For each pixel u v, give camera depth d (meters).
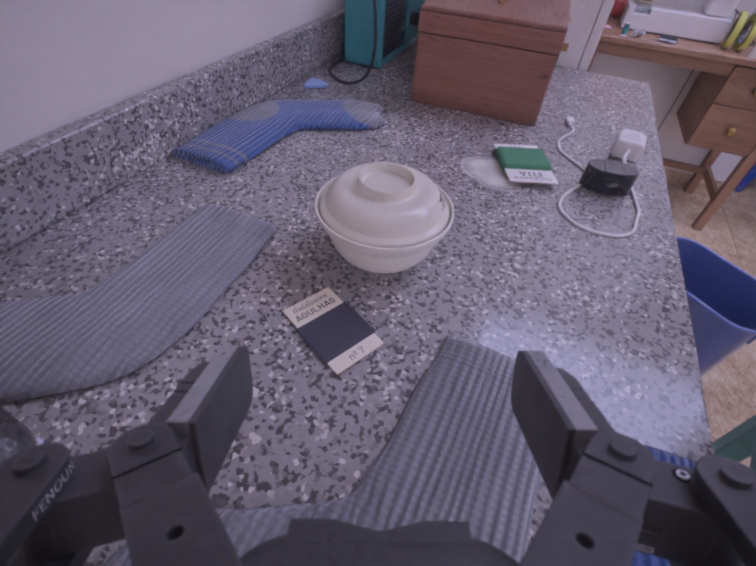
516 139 0.586
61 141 0.374
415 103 0.655
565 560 0.057
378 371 0.300
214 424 0.103
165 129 0.475
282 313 0.333
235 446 0.255
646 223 0.457
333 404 0.279
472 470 0.243
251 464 0.248
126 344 0.290
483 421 0.265
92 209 0.412
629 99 0.729
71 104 0.401
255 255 0.374
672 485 0.082
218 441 0.105
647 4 1.712
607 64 2.098
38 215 0.376
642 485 0.076
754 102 1.620
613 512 0.065
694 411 0.293
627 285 0.383
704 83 1.831
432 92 0.639
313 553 0.064
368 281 0.365
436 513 0.225
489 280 0.376
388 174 0.349
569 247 0.418
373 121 0.579
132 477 0.076
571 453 0.093
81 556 0.084
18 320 0.297
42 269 0.350
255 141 0.512
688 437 0.279
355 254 0.331
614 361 0.320
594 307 0.360
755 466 0.449
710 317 1.111
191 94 0.494
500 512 0.228
